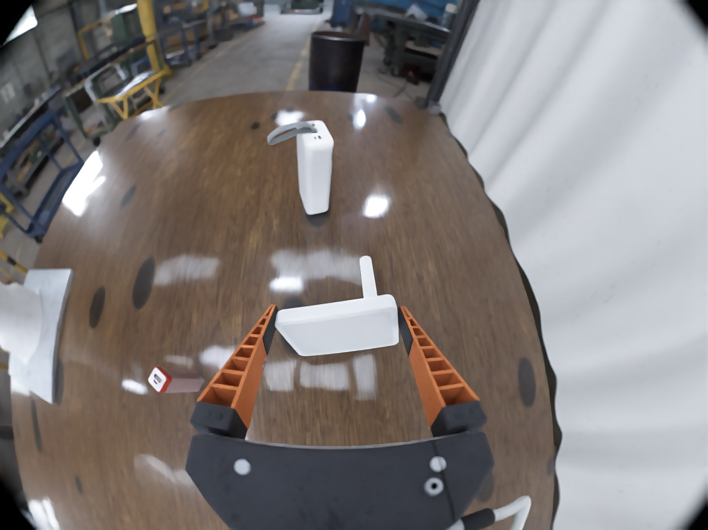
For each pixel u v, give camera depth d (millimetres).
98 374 203
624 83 134
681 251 111
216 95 1926
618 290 222
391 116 640
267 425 250
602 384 227
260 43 3293
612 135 191
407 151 556
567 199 308
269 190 425
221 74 2267
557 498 483
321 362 304
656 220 151
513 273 434
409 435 272
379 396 294
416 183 500
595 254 272
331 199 437
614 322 222
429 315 362
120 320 257
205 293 315
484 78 458
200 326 291
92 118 1659
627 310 200
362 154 518
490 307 387
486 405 304
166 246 334
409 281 384
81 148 1333
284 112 570
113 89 902
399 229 430
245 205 400
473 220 480
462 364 332
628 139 162
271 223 391
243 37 3719
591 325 267
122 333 250
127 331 254
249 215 392
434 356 133
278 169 455
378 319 162
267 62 2572
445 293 385
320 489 53
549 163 354
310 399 278
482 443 68
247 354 125
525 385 326
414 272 393
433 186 507
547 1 175
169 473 175
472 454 64
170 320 283
